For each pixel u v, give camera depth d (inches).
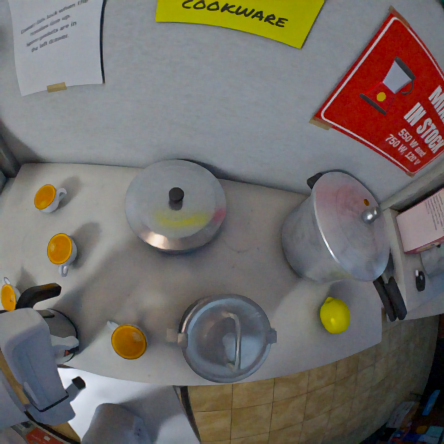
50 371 4.60
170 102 11.39
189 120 12.95
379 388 44.76
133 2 4.37
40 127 10.99
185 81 9.95
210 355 8.57
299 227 15.68
